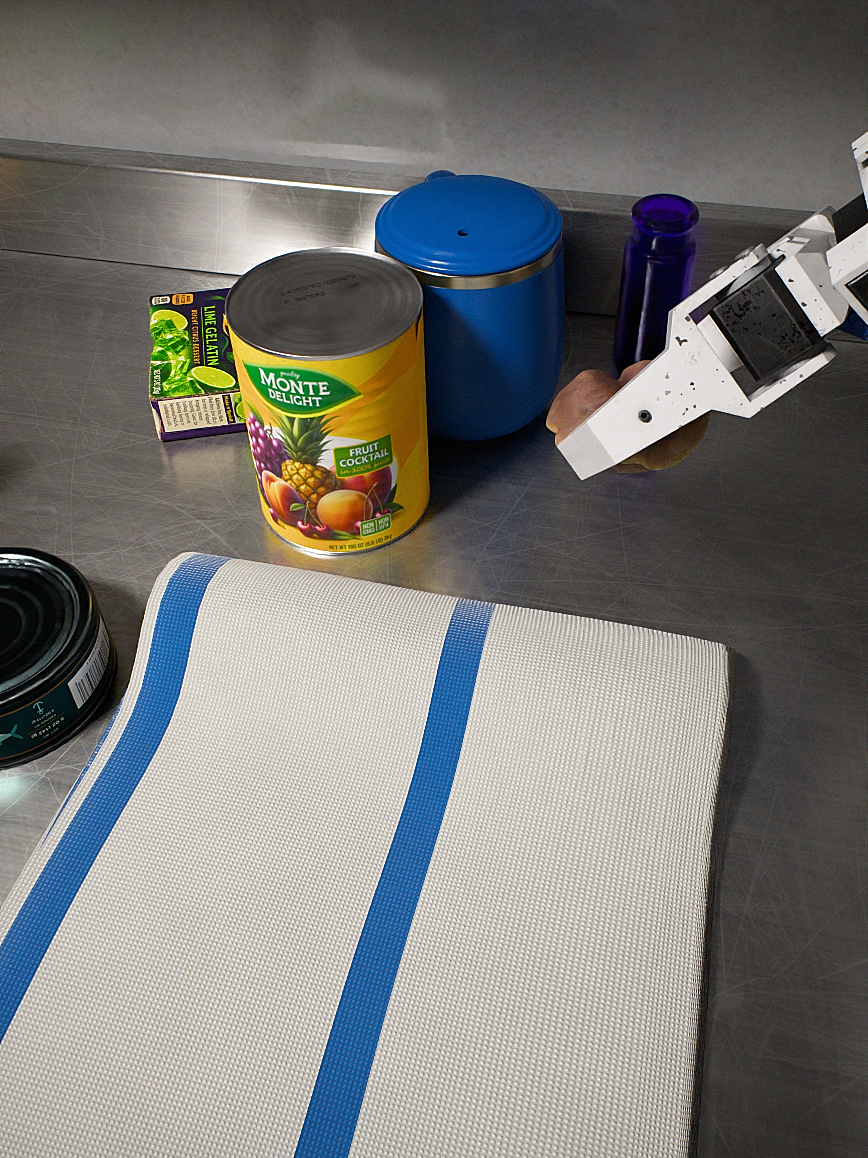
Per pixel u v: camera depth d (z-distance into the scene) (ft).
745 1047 1.103
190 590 1.404
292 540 1.588
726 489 1.654
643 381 1.210
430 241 1.515
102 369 1.895
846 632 1.461
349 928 1.175
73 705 1.353
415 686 1.328
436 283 1.513
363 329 1.379
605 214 1.831
